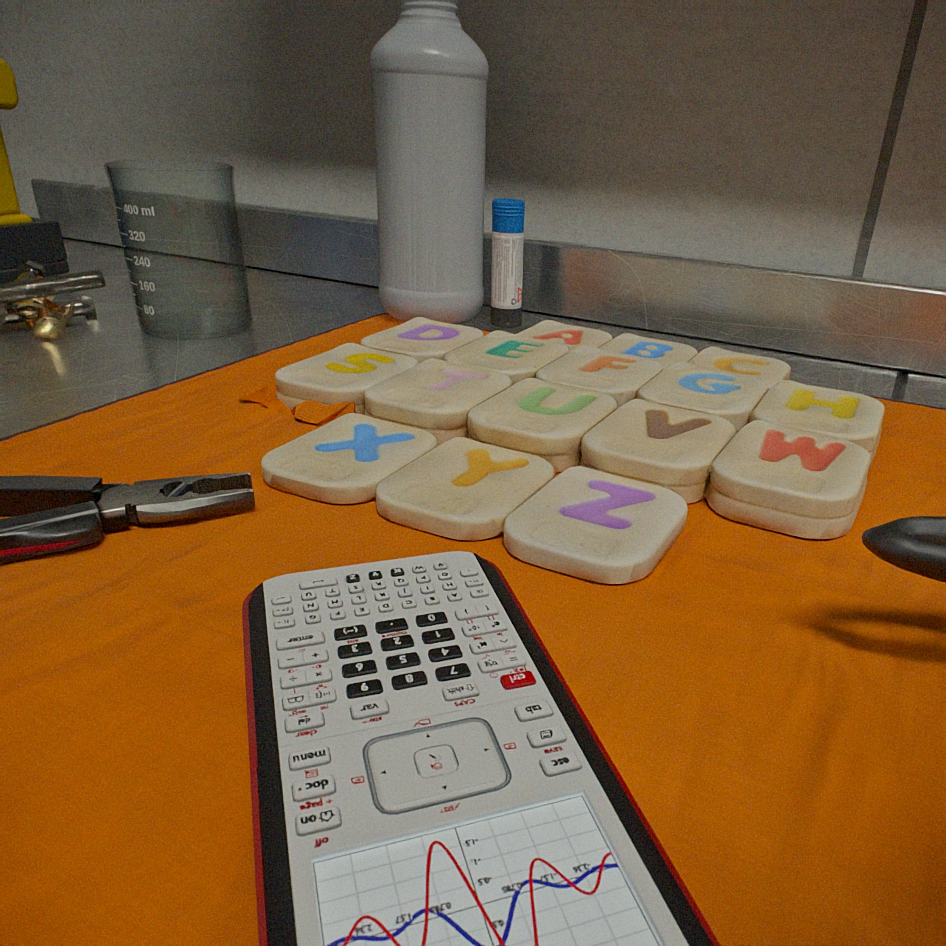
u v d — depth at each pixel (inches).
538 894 6.72
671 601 11.68
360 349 19.75
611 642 10.72
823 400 17.73
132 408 17.53
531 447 15.24
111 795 8.05
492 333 21.26
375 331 24.08
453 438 15.53
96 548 12.26
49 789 8.08
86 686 9.47
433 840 7.16
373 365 18.81
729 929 7.06
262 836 7.05
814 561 12.92
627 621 11.17
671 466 14.14
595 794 7.60
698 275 24.19
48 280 21.97
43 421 16.74
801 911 7.25
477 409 16.24
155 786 8.18
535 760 7.95
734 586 12.13
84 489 12.86
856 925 7.15
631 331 25.61
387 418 16.51
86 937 6.71
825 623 11.37
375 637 9.62
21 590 11.17
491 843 7.16
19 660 9.82
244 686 9.60
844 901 7.36
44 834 7.60
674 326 25.20
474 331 21.59
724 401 17.28
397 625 9.79
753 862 7.70
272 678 8.87
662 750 8.98
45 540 11.73
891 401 20.38
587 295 26.00
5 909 6.90
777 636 11.03
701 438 15.32
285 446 15.08
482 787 7.59
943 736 9.40
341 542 12.76
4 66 25.83
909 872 7.67
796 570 12.63
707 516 14.17
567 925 6.48
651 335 25.28
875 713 9.70
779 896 7.38
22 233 27.60
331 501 13.81
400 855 7.00
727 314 24.32
